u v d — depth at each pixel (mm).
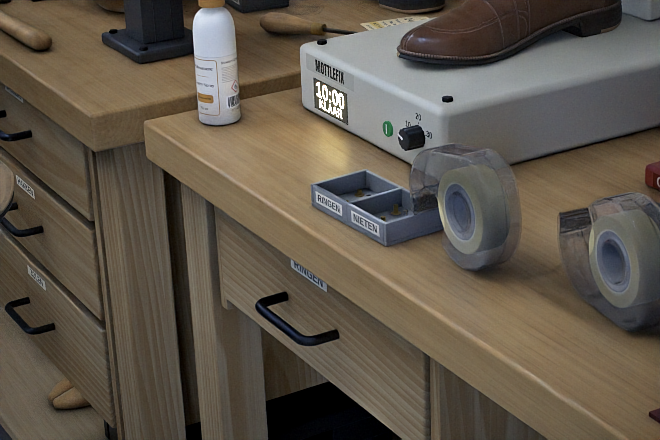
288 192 1496
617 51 1619
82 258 1970
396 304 1298
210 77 1658
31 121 2025
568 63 1588
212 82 1660
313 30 1959
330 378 1512
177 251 1967
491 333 1209
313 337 1463
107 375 1995
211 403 1805
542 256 1337
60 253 2046
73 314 2057
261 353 1791
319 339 1464
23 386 2710
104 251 1914
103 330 1973
